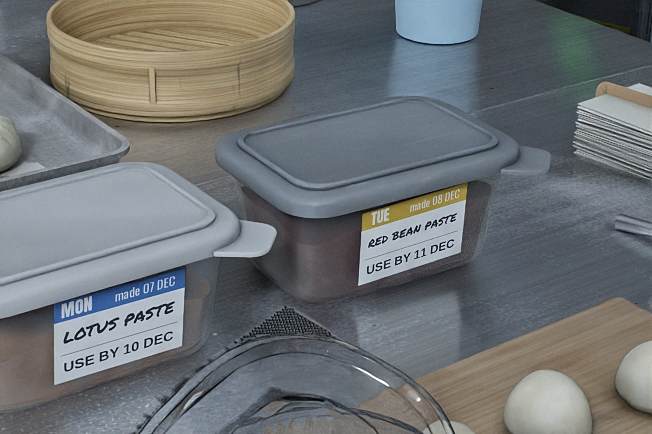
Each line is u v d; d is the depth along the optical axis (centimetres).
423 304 83.2
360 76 118.2
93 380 74.2
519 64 121.6
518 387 66.2
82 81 108.6
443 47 125.3
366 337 79.6
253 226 76.1
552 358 72.9
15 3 135.0
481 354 73.2
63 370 72.1
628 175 100.6
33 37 126.0
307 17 132.5
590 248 90.1
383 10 134.8
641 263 88.4
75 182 78.9
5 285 68.2
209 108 107.8
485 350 73.7
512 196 97.1
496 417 67.9
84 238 72.7
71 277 69.1
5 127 98.2
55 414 72.2
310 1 135.9
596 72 120.0
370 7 135.6
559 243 90.7
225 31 123.5
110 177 79.6
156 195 77.6
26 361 70.9
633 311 77.5
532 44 126.4
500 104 113.0
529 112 111.4
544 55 123.8
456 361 77.5
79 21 119.4
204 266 87.1
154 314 74.0
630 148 100.2
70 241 72.4
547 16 134.0
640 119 100.3
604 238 91.4
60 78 111.1
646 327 76.0
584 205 95.9
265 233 75.4
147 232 73.4
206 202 77.0
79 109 104.5
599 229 92.6
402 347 78.7
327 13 133.7
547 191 97.9
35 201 76.6
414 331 80.3
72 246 71.9
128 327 73.3
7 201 76.6
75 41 107.4
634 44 126.9
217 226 74.4
